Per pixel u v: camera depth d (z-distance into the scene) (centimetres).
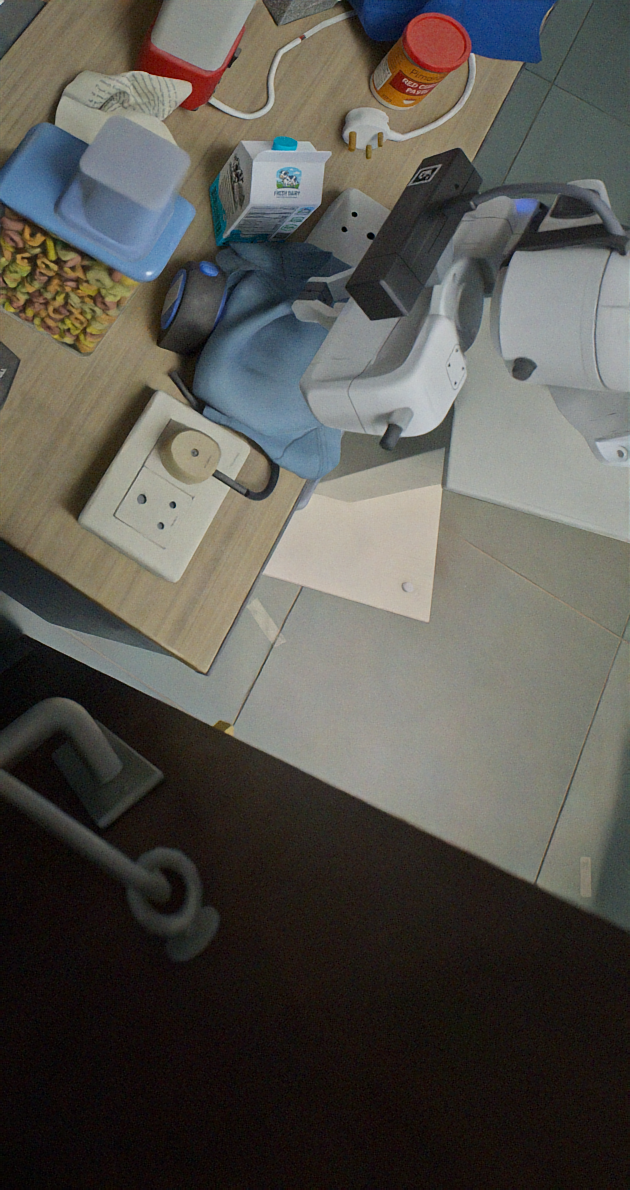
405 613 145.9
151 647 70.2
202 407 67.6
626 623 150.1
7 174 49.6
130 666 141.0
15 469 64.8
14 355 62.8
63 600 82.2
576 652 147.5
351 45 80.4
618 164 181.4
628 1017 15.7
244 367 63.7
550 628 148.5
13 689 95.9
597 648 148.0
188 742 43.8
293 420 64.7
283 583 147.4
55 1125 23.4
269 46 79.6
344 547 148.7
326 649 144.4
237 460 62.5
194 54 69.8
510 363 45.6
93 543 63.5
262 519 65.1
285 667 142.9
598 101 186.5
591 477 85.6
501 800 138.9
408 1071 17.7
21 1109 25.0
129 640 77.1
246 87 77.9
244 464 66.4
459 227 53.4
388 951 21.1
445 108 78.8
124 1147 20.9
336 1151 17.1
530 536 153.5
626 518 84.5
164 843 34.9
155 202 43.1
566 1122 14.7
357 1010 20.1
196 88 72.8
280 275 66.7
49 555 63.0
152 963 27.5
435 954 20.1
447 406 48.2
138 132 44.3
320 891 25.2
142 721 52.4
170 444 59.7
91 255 49.0
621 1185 13.3
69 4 79.3
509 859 136.2
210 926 26.9
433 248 46.8
